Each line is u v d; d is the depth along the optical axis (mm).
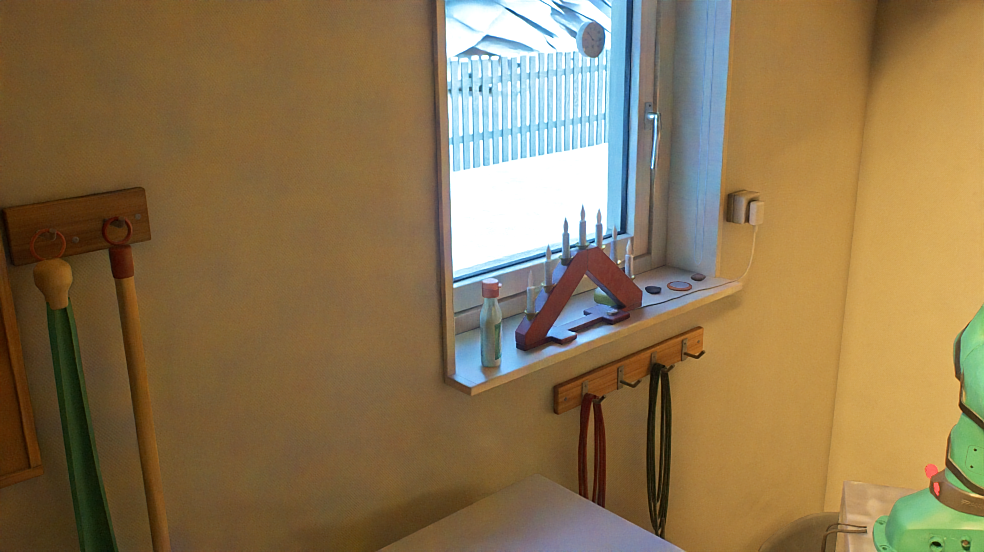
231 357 1349
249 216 1319
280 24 1288
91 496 1210
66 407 1158
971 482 1490
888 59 2395
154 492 1243
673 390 2139
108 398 1238
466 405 1695
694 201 2130
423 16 1446
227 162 1279
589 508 1604
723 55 1992
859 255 2569
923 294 2457
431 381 1624
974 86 2254
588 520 1569
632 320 1881
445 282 1580
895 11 2356
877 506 1729
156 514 1253
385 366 1547
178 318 1280
